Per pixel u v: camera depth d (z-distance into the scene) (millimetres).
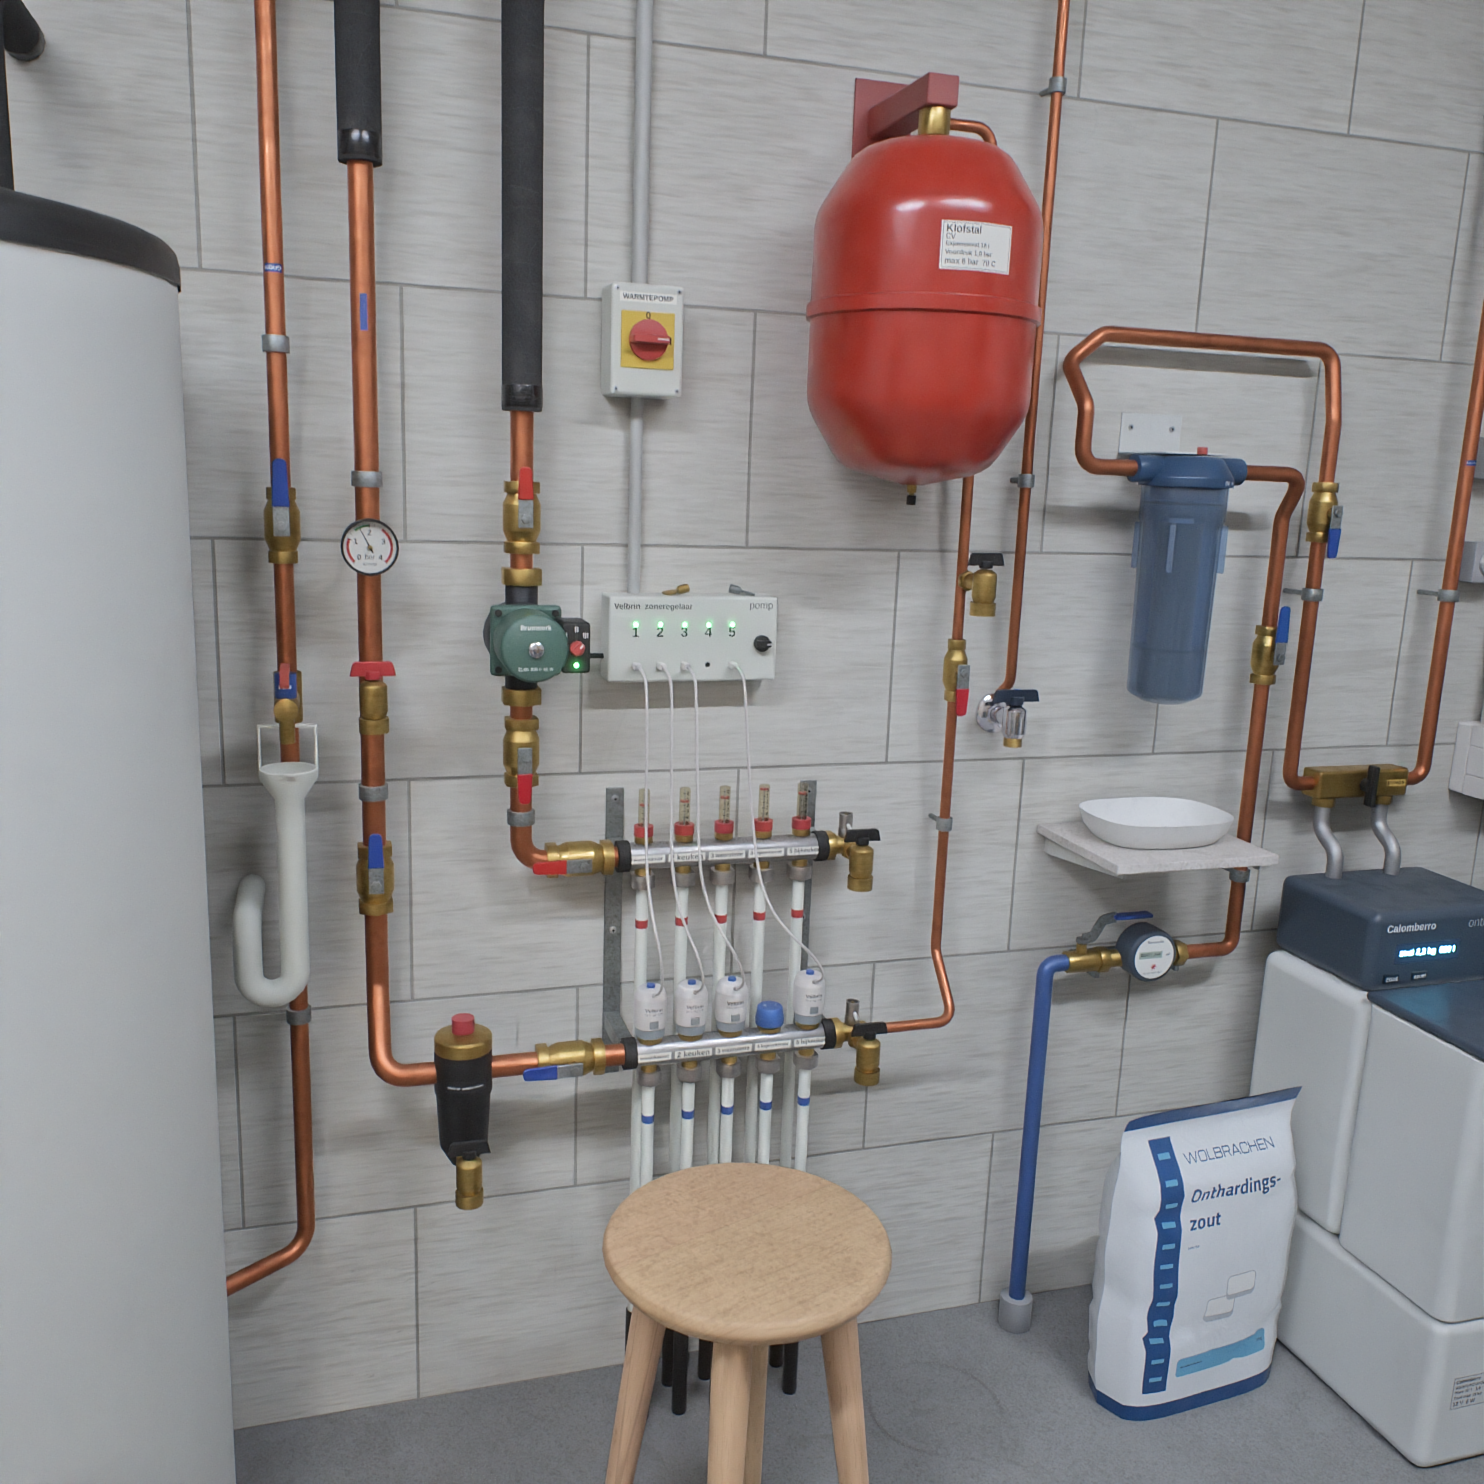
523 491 1547
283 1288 1757
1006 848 1950
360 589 1541
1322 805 2019
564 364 1619
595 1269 1891
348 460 1568
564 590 1676
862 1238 1440
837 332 1501
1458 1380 1756
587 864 1662
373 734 1501
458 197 1544
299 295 1516
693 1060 1727
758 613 1705
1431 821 2183
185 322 1487
